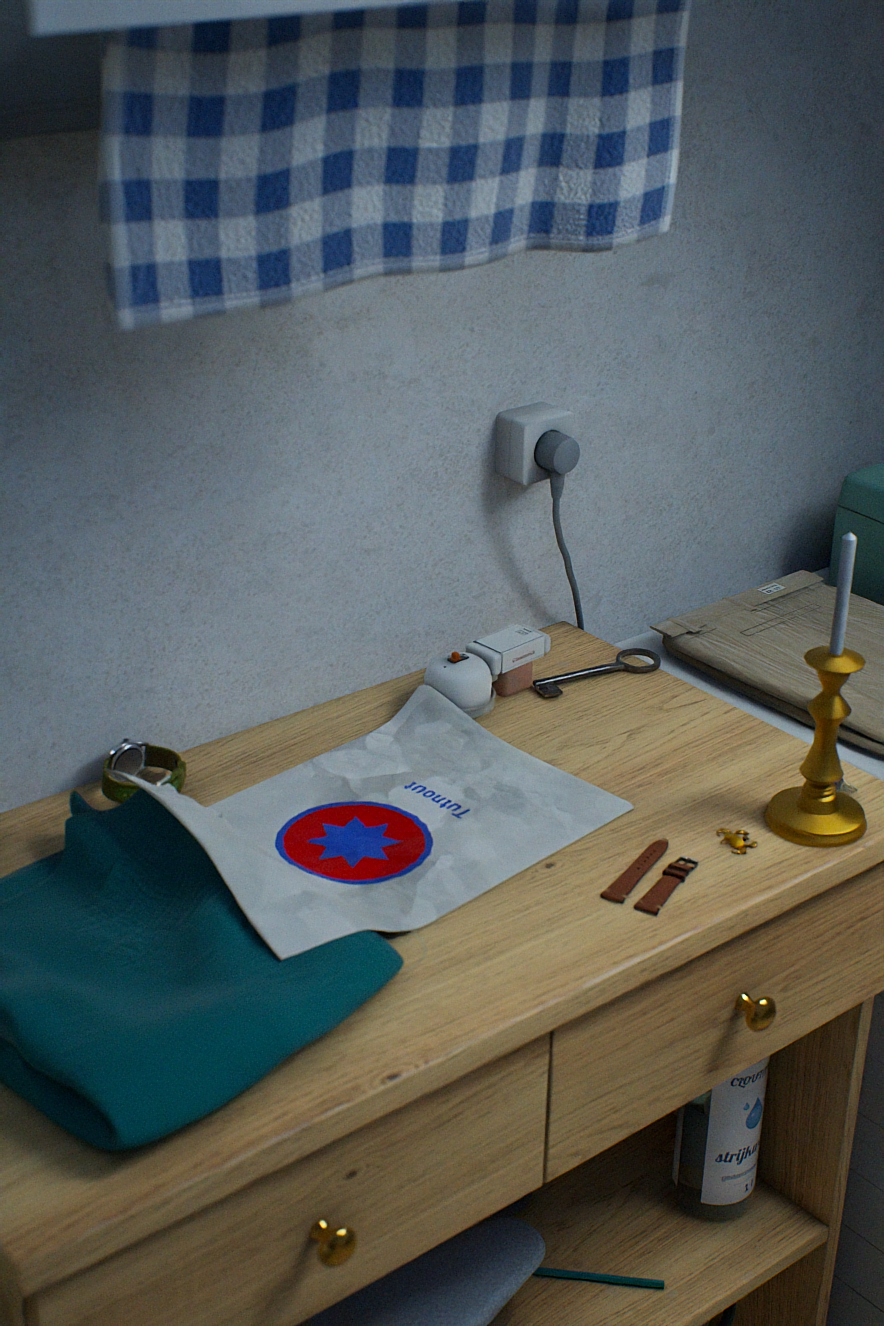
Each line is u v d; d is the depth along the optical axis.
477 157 1.235
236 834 1.457
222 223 1.135
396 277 1.666
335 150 1.164
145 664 1.642
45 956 1.372
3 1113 1.241
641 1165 1.931
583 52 1.276
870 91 1.985
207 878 1.423
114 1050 1.221
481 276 1.729
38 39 1.231
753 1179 1.855
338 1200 1.306
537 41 1.238
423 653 1.859
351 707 1.782
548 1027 1.371
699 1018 1.520
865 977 1.672
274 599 1.710
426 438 1.758
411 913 1.462
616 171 1.328
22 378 1.463
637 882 1.506
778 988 1.583
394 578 1.797
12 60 1.227
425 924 1.448
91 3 0.914
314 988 1.323
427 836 1.568
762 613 1.994
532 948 1.425
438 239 1.243
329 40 1.131
